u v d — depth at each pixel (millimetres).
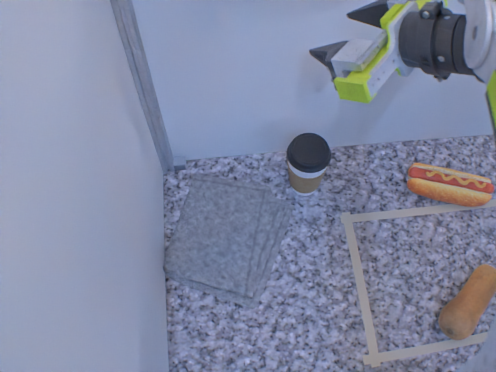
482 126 817
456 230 750
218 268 713
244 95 695
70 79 353
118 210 477
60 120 325
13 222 237
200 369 656
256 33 591
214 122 744
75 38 369
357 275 719
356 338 671
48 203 291
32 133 273
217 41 597
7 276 222
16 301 228
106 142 452
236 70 648
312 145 710
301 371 651
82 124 378
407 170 808
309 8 562
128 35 552
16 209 242
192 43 596
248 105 716
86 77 397
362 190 791
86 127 389
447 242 740
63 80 336
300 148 708
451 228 752
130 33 545
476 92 729
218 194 776
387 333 673
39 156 282
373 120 776
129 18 524
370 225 760
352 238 749
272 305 700
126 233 501
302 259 735
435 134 828
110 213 444
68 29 351
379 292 704
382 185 795
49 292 275
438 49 401
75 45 368
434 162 815
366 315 687
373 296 702
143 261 575
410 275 716
